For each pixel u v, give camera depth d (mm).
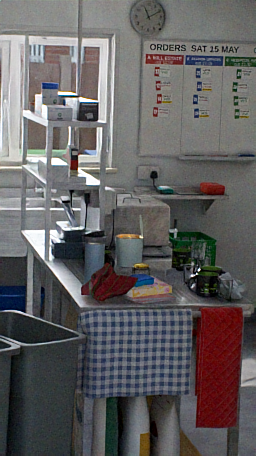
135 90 7784
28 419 3938
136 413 4578
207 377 4386
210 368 4381
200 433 5716
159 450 4734
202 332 4351
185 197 7675
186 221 8004
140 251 5186
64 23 7613
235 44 7872
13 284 7810
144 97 7793
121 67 7739
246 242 8122
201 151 7938
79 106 5271
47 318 5783
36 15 7566
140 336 4298
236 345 4391
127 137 7822
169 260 5395
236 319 4374
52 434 3997
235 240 8103
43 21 7582
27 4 7543
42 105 5440
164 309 4338
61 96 5734
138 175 7854
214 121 7925
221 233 8072
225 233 8079
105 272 4492
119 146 7820
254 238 8131
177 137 7886
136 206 5680
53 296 5255
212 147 7950
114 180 7849
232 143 7977
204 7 7798
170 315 4325
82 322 4264
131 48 7734
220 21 7836
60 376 3976
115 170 7810
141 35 7735
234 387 4417
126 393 4320
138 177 7854
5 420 3871
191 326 4337
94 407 4518
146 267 4697
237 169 8025
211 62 7856
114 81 7745
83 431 4446
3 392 3843
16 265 7794
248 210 8089
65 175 5296
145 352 4314
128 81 7764
